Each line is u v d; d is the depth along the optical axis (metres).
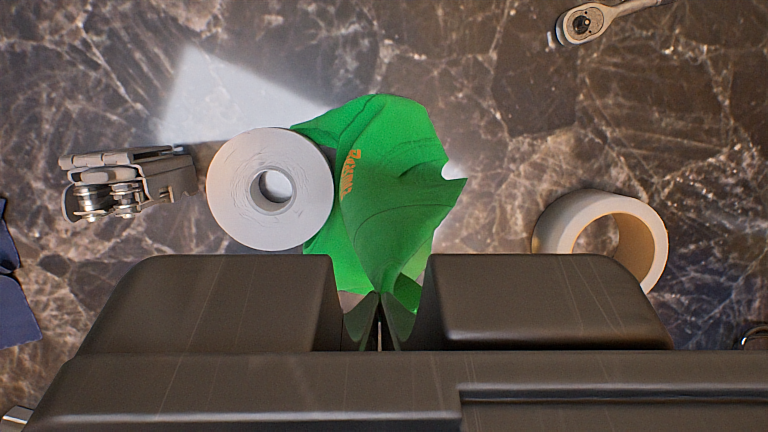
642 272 0.377
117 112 0.348
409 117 0.355
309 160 0.333
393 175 0.327
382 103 0.348
